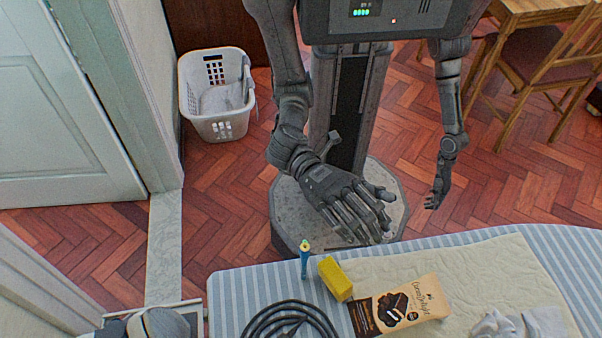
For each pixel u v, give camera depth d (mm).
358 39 859
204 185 1984
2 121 1447
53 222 1849
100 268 1716
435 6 814
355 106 1303
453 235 848
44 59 1249
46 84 1342
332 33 838
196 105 2272
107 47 1295
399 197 1645
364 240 667
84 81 1346
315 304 755
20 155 1600
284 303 752
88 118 1464
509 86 2455
